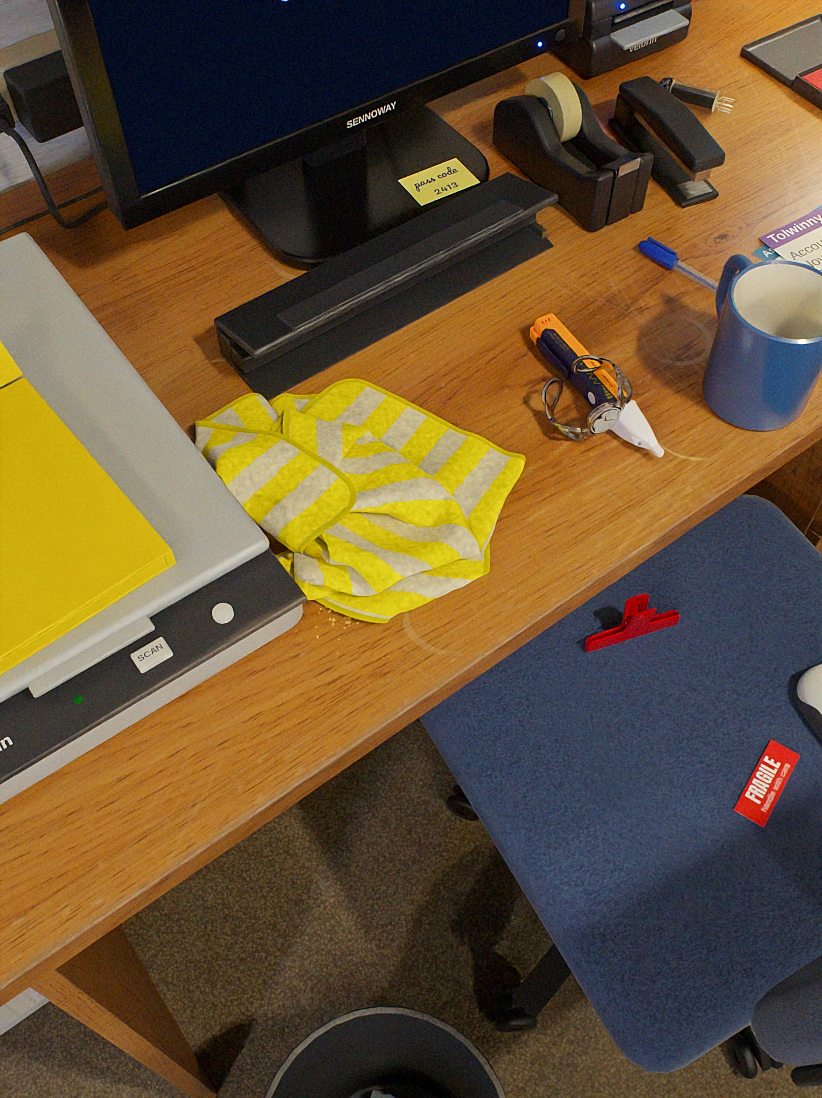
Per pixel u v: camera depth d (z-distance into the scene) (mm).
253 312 797
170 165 786
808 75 1007
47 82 845
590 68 1014
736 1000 836
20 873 605
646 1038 822
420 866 1346
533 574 714
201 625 656
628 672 999
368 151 950
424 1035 1013
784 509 1182
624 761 950
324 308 784
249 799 628
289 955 1288
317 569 692
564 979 1172
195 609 662
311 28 774
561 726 969
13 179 959
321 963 1282
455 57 873
